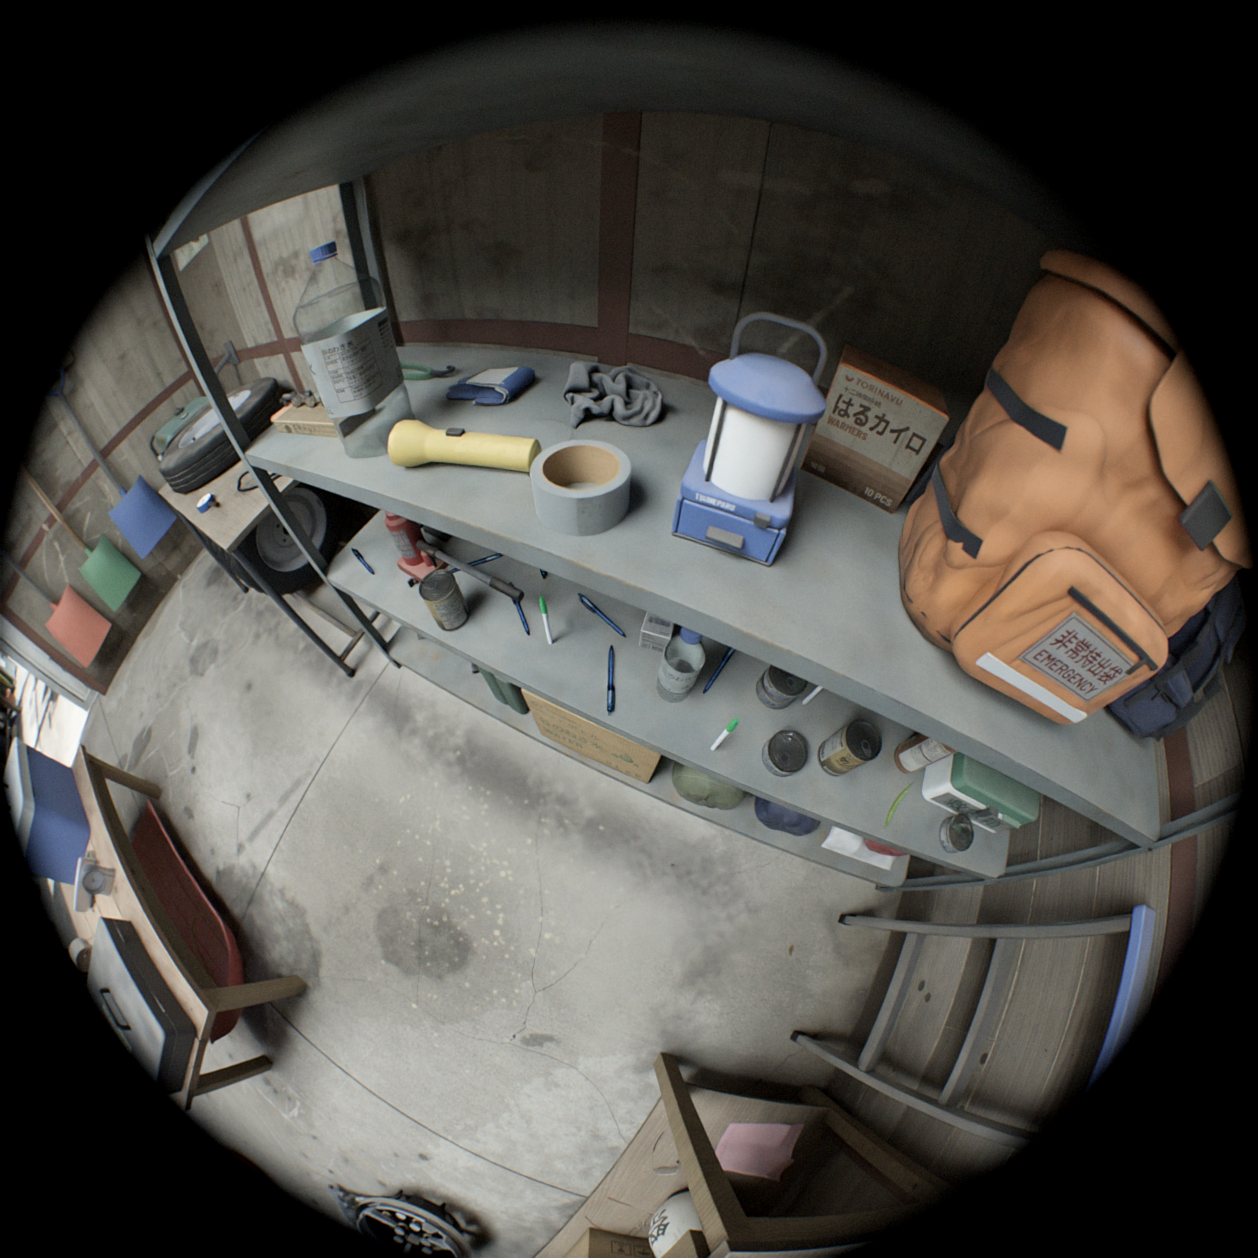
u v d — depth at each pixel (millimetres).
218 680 1210
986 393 223
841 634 356
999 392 200
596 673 771
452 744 1183
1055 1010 266
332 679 1259
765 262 390
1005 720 317
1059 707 250
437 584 727
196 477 746
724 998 856
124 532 980
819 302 407
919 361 399
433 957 868
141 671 1177
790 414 255
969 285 267
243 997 489
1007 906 555
